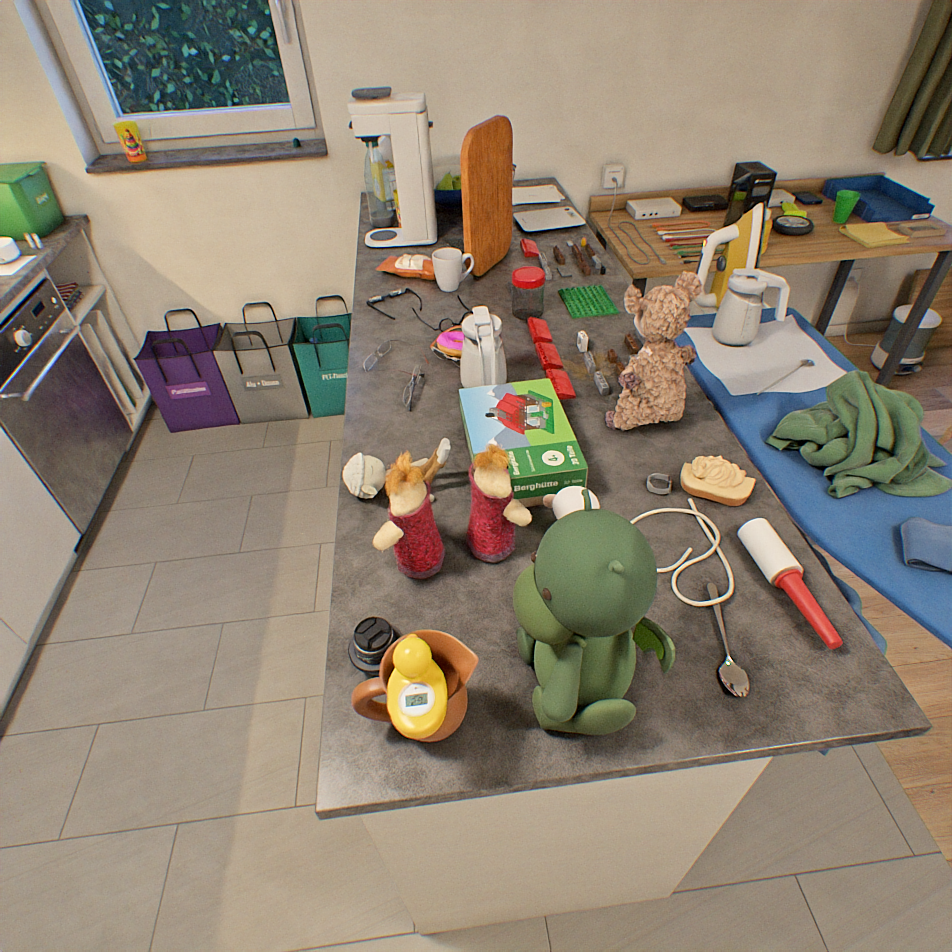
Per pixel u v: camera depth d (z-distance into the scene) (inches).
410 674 25.02
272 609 79.49
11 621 69.67
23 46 78.02
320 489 96.12
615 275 69.61
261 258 100.08
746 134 95.78
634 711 28.76
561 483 41.57
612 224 95.33
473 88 87.11
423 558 37.08
